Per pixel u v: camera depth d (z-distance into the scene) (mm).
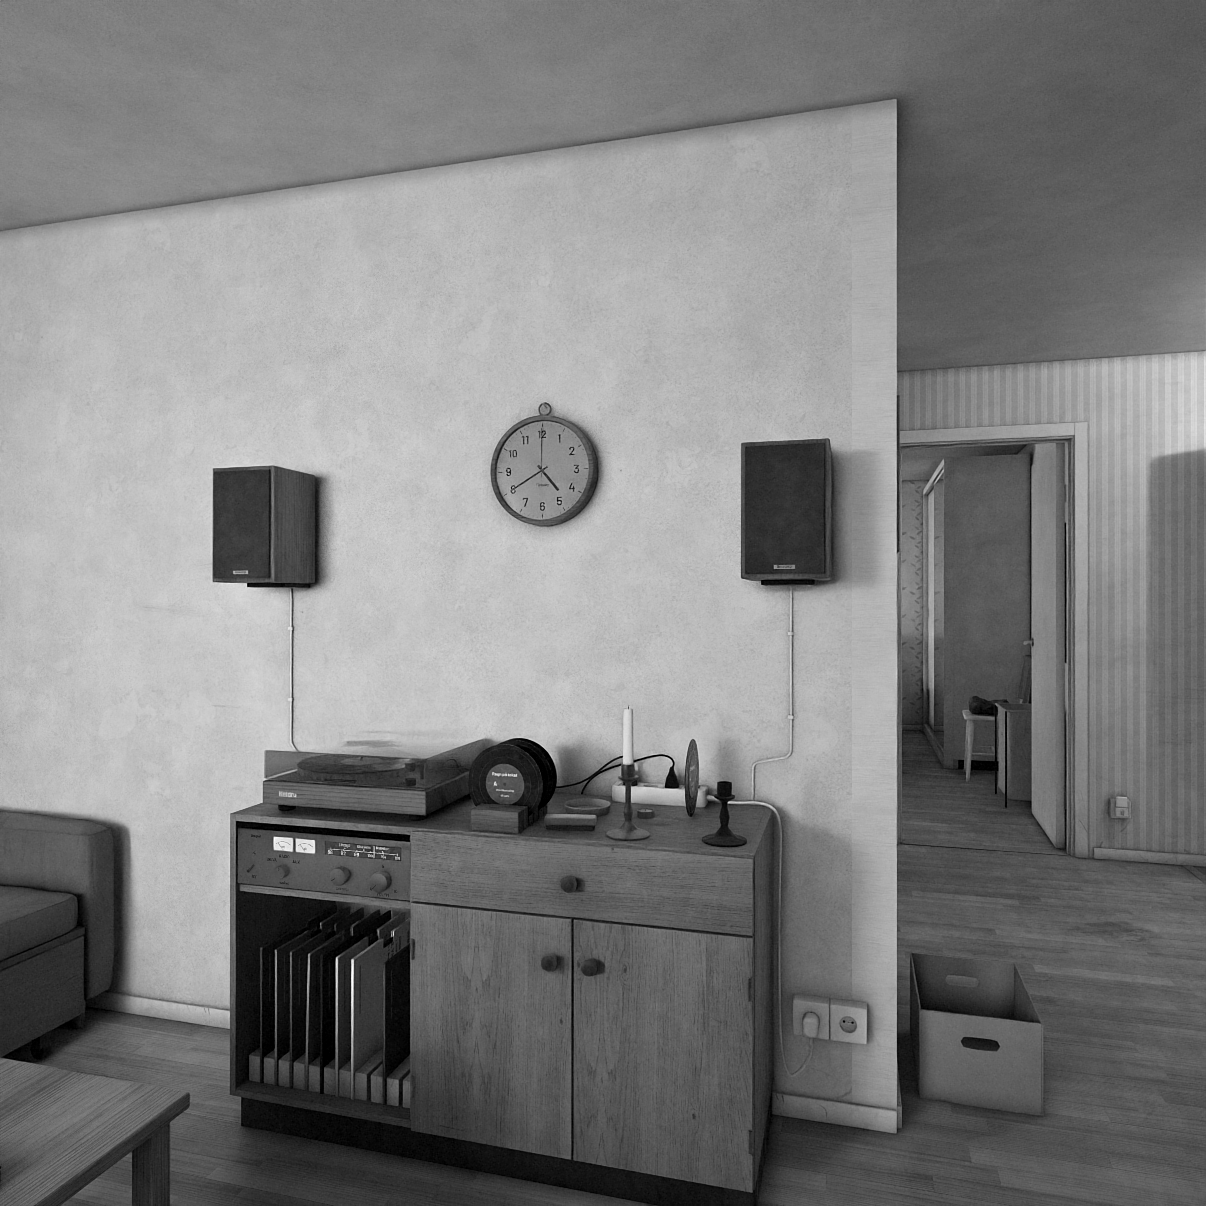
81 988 2492
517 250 2339
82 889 2527
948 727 6602
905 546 8599
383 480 2447
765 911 1940
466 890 1880
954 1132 2070
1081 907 3598
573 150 2297
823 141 2124
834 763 2115
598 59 1929
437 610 2401
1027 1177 1909
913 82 2014
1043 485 4787
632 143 2254
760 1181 1876
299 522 2399
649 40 1864
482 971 1870
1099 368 4288
